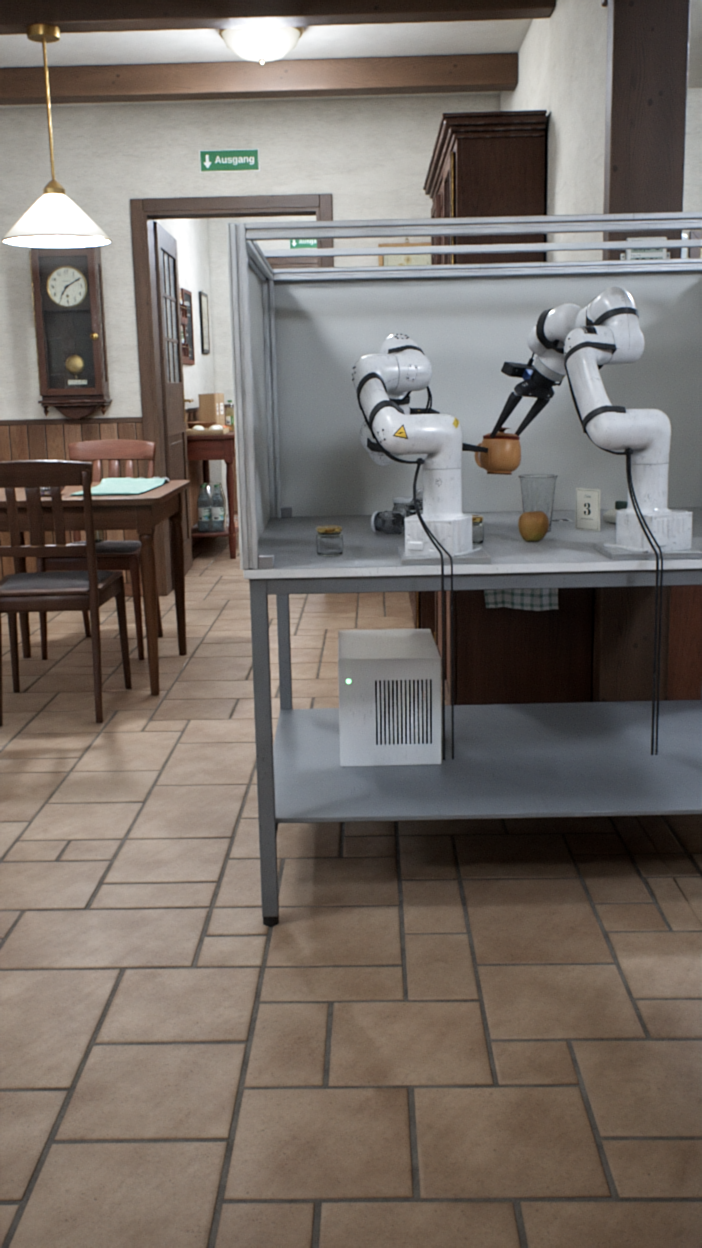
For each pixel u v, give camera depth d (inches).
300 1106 76.49
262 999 89.87
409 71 212.58
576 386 97.16
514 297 128.58
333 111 243.96
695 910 103.12
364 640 120.82
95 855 118.26
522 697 148.11
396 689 113.25
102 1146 72.98
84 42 199.78
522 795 105.69
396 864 114.39
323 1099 77.18
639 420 95.48
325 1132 73.79
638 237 132.12
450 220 90.46
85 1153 72.36
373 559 99.59
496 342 129.49
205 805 131.57
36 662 202.48
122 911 105.49
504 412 110.86
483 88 215.47
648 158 130.51
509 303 128.70
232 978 93.11
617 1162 70.41
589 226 90.58
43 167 247.34
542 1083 78.44
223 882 111.11
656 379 130.31
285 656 134.38
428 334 129.30
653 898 105.84
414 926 101.26
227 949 97.91
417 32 198.24
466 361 129.87
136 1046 83.88
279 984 92.04
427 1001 89.16
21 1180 70.05
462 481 132.38
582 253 151.24
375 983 91.85
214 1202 67.77
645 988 90.21
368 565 96.39
